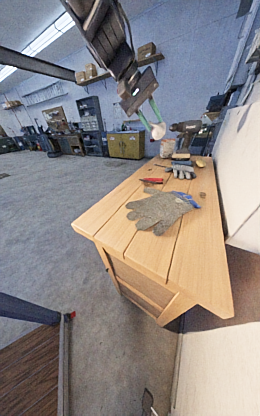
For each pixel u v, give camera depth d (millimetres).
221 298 175
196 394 364
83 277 993
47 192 2376
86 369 617
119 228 305
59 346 593
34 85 4836
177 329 710
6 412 463
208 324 412
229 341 292
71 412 527
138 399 540
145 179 528
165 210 348
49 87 4496
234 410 228
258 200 204
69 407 537
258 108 312
